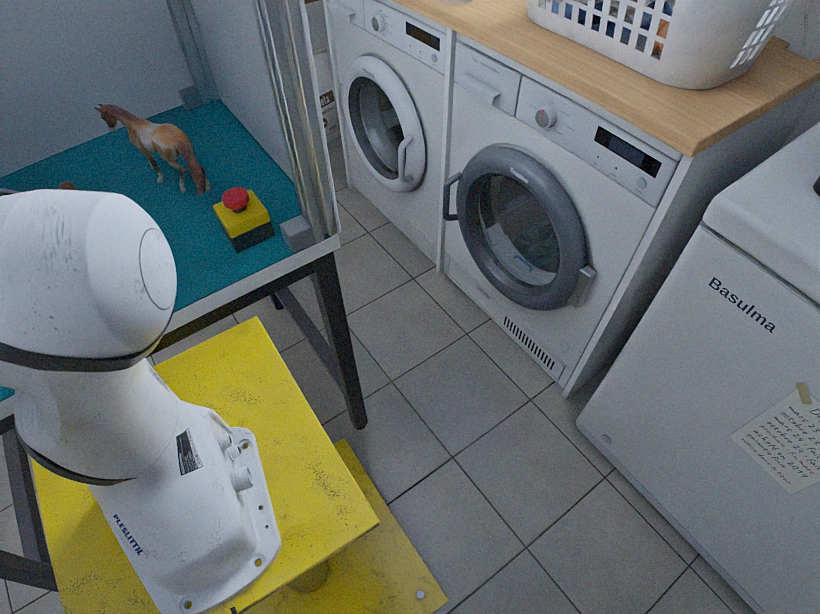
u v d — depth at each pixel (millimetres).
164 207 804
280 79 527
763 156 1004
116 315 235
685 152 699
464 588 1103
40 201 228
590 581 1103
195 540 414
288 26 495
